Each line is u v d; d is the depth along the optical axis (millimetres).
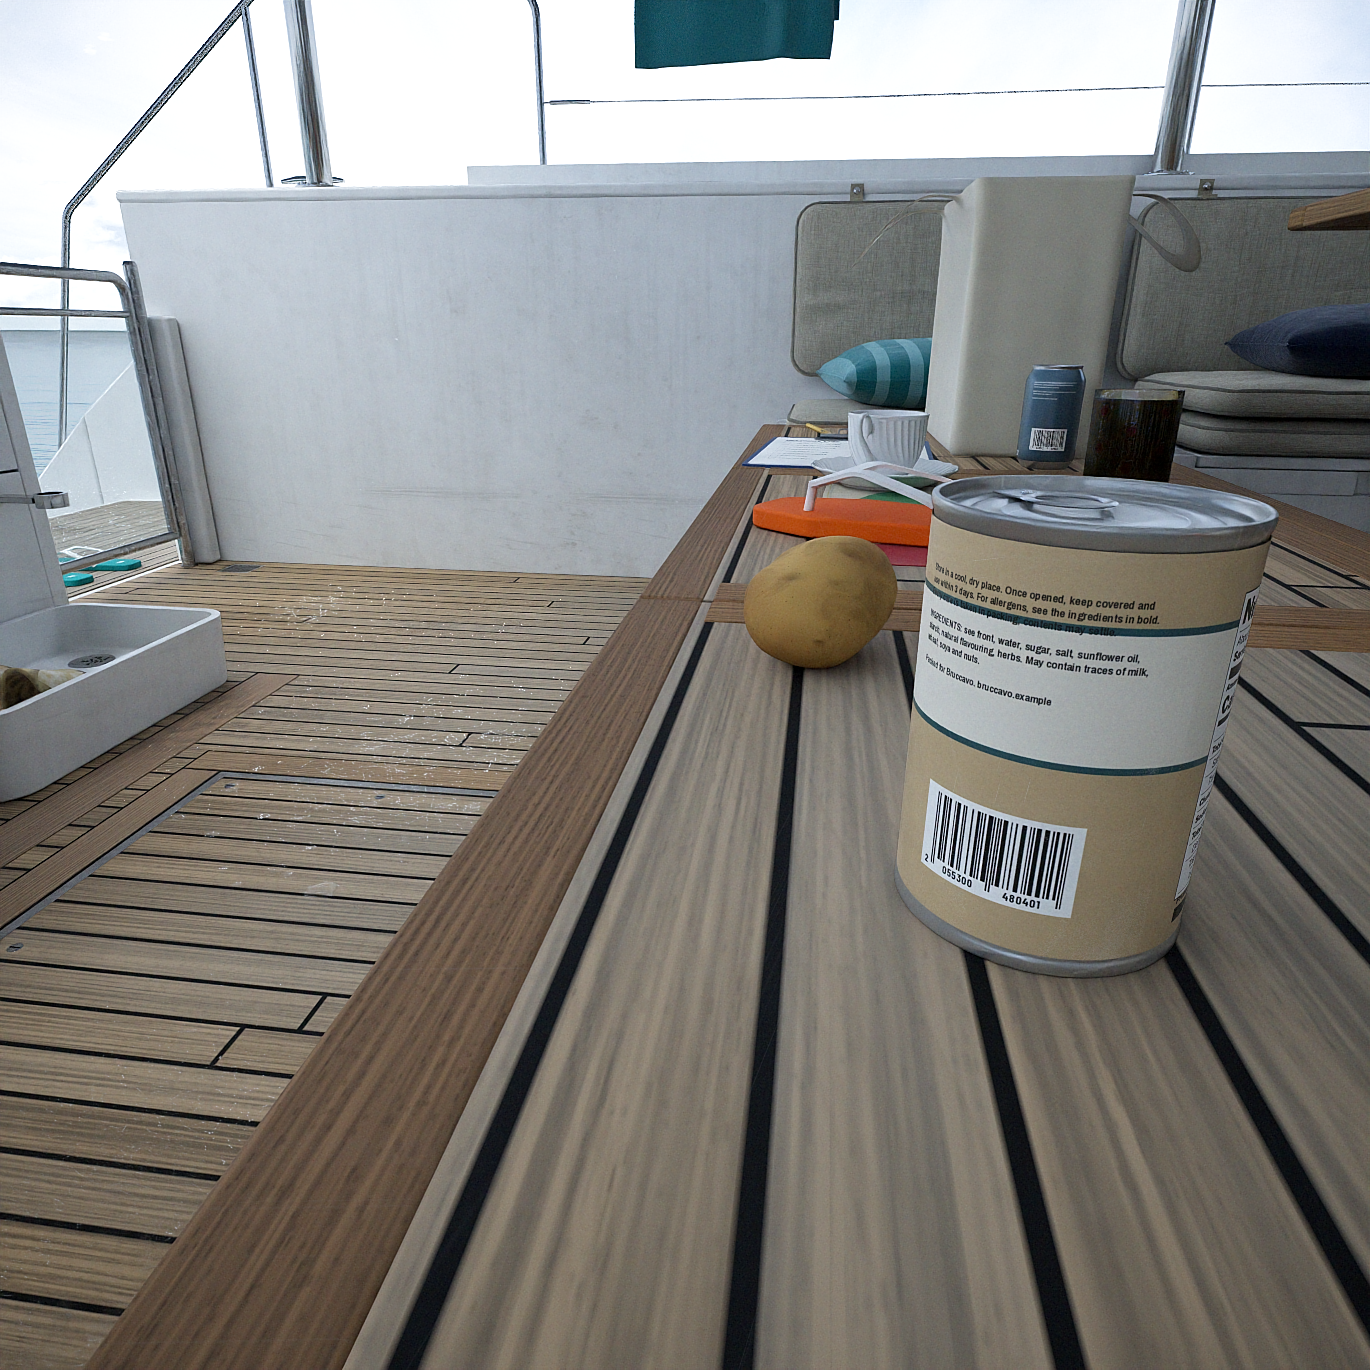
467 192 2066
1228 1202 164
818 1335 142
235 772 1294
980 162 2039
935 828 230
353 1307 145
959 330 1235
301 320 2221
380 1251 153
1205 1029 205
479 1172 169
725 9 1919
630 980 219
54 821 1159
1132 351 1940
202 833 1134
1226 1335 142
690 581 570
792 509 715
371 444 2309
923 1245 156
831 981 219
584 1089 188
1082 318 1103
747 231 2017
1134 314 1921
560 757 332
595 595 2176
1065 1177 169
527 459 2268
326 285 2183
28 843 1109
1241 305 1880
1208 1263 153
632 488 2258
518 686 1612
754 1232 158
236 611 2032
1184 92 1856
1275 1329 143
